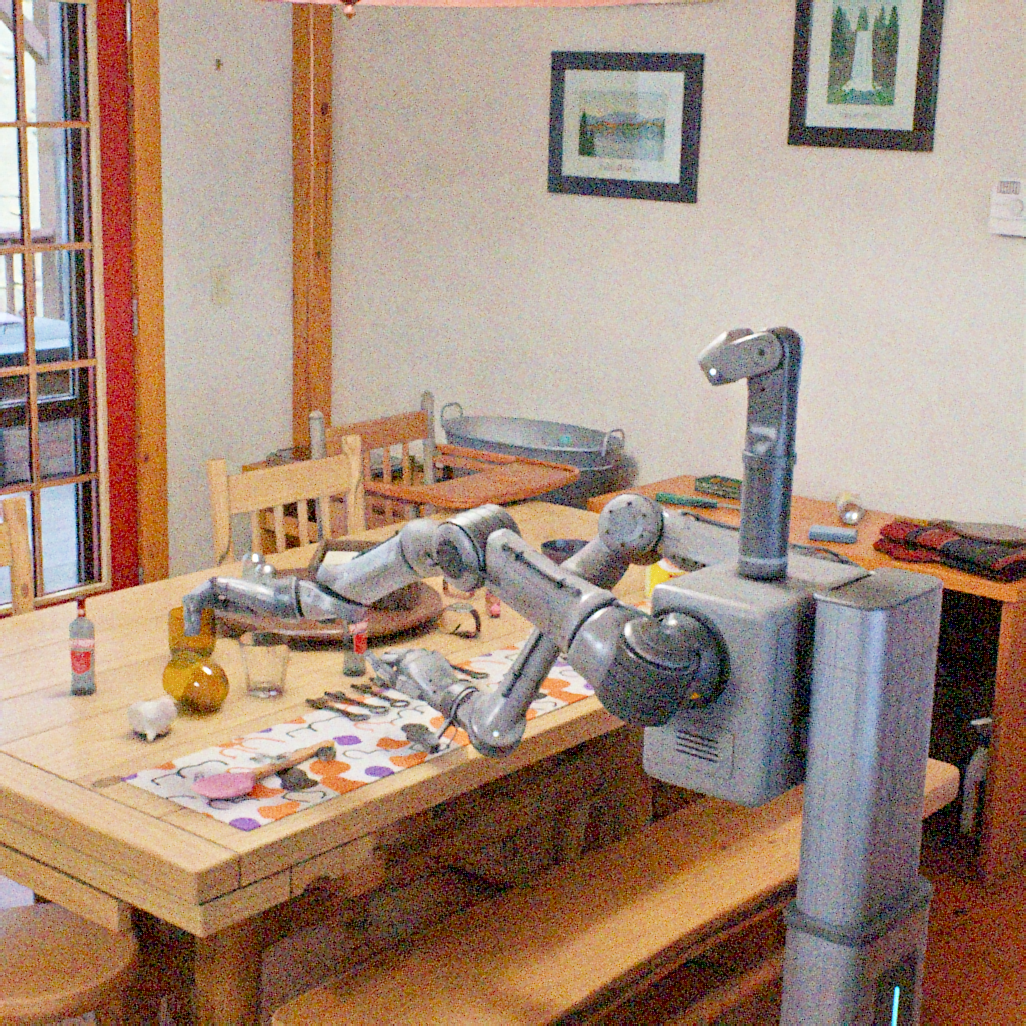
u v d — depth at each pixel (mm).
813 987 2077
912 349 4333
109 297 5023
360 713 2711
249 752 2562
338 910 3140
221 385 5401
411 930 3688
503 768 2632
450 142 5162
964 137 4159
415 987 2536
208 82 5164
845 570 2181
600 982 2566
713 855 3003
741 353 2079
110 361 5063
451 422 4998
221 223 5292
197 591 2440
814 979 2074
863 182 4343
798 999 2093
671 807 4110
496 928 2721
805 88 4377
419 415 4554
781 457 2085
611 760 3584
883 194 4315
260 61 5302
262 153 5369
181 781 2449
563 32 4842
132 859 2260
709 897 2846
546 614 2071
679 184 4658
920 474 4374
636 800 3594
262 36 5291
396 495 4111
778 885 2913
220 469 3773
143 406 5159
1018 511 4226
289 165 5461
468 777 2570
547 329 5047
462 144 5135
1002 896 3925
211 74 5168
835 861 2045
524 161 5000
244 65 5257
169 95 5064
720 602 2043
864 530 4241
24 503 3388
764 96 4479
